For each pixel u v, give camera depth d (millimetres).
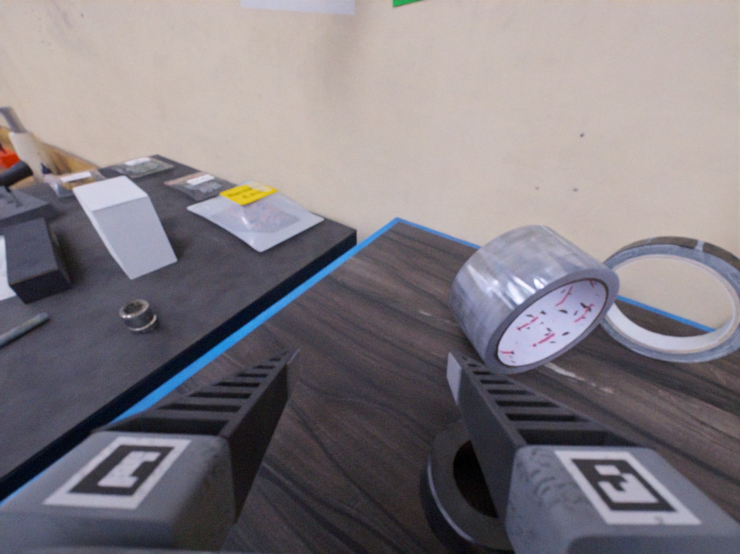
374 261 390
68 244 449
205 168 708
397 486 198
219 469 72
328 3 377
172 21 526
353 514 186
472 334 239
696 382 267
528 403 98
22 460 227
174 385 249
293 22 414
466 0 307
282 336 291
